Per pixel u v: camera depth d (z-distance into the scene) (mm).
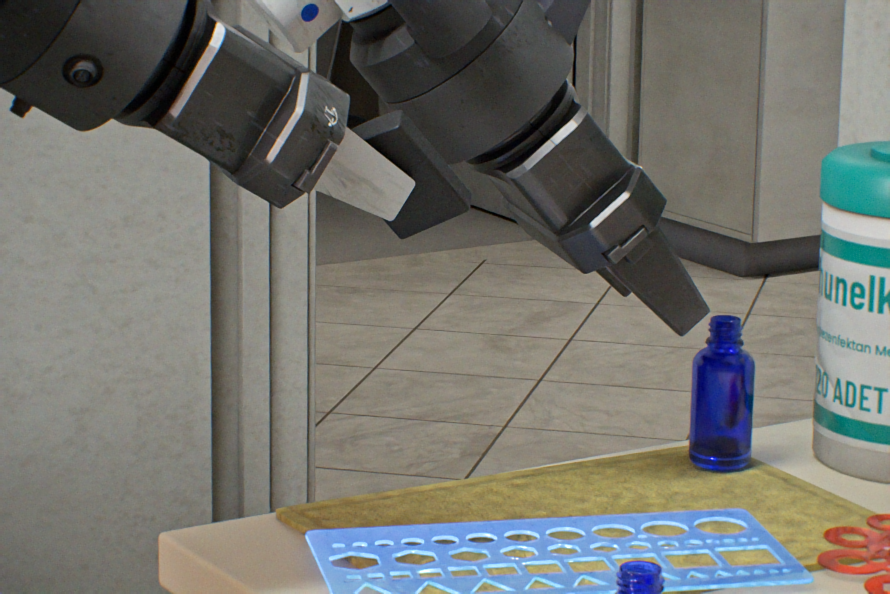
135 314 2216
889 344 1263
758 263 5479
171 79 993
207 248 2238
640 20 5705
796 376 4651
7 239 2140
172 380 2248
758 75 5326
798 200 5431
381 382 4565
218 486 2347
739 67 5377
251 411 2336
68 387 2198
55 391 2192
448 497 1237
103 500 2238
